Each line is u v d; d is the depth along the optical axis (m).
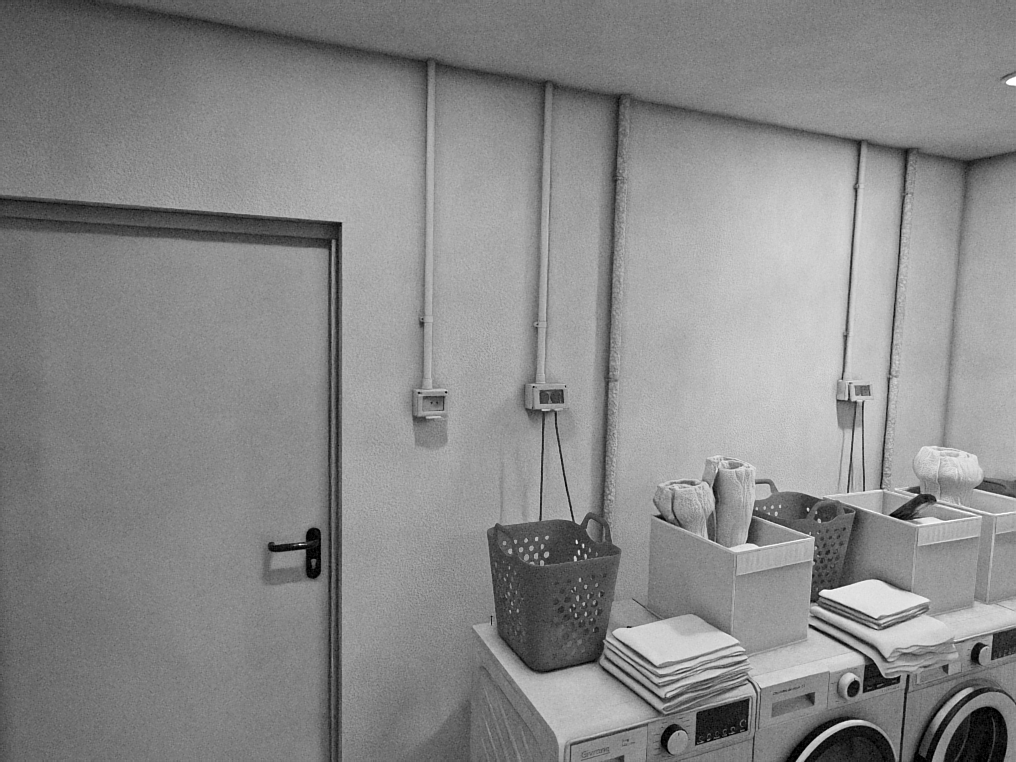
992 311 2.894
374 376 2.010
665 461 2.473
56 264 1.752
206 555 1.968
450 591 2.176
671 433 2.472
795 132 2.572
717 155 2.436
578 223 2.236
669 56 1.899
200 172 1.772
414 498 2.097
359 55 1.905
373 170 1.951
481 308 2.126
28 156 1.621
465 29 1.754
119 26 1.670
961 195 2.989
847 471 2.865
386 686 2.119
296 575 2.078
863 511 2.309
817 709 1.844
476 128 2.063
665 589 2.106
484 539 2.208
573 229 2.230
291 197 1.869
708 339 2.499
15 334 1.731
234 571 2.003
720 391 2.546
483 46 1.860
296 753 2.131
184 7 1.667
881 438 2.931
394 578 2.096
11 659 1.796
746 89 2.147
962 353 3.016
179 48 1.726
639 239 2.337
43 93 1.621
